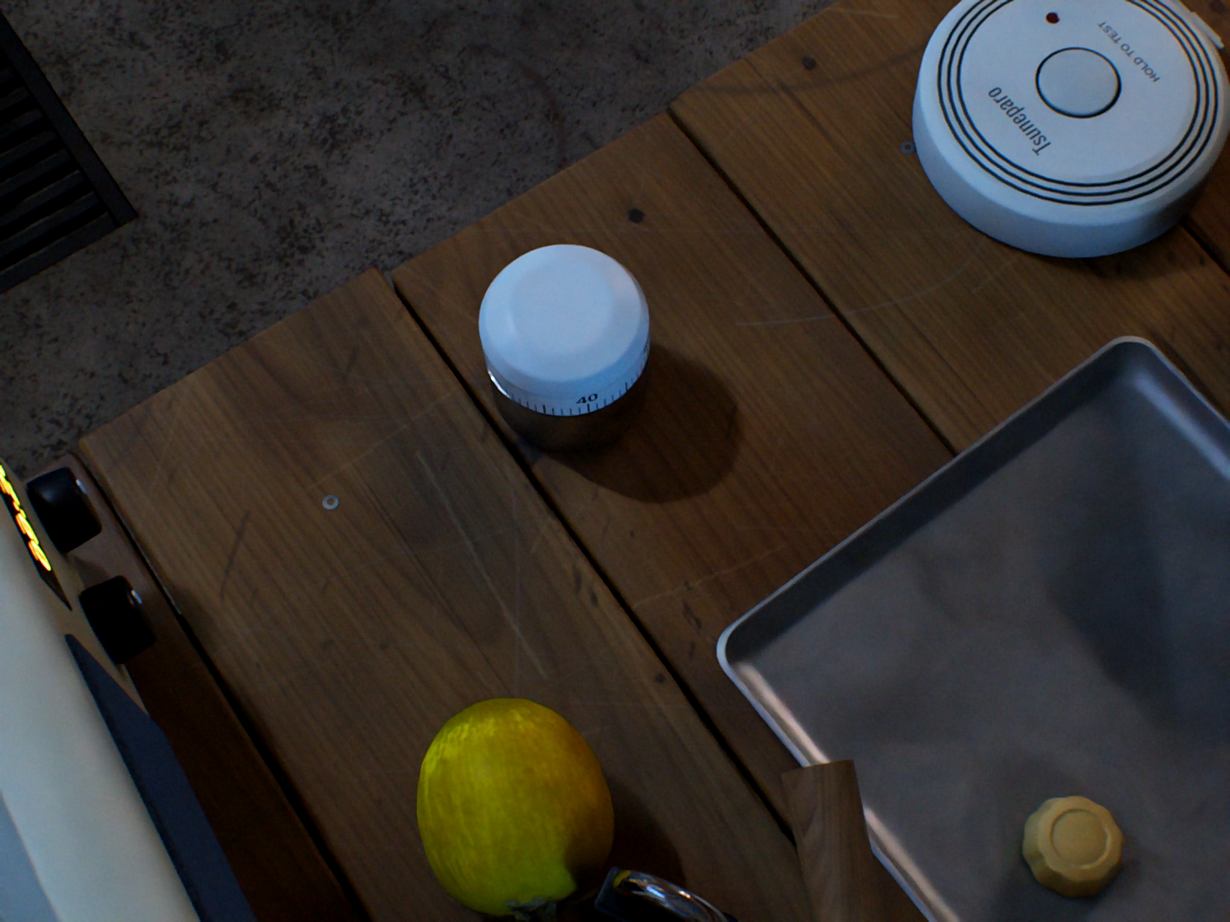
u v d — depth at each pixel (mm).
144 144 1674
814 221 759
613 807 661
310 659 686
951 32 757
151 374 1578
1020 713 668
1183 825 650
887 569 692
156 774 565
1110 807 654
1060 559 692
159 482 717
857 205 761
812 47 794
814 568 680
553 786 605
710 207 762
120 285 1614
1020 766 660
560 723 626
